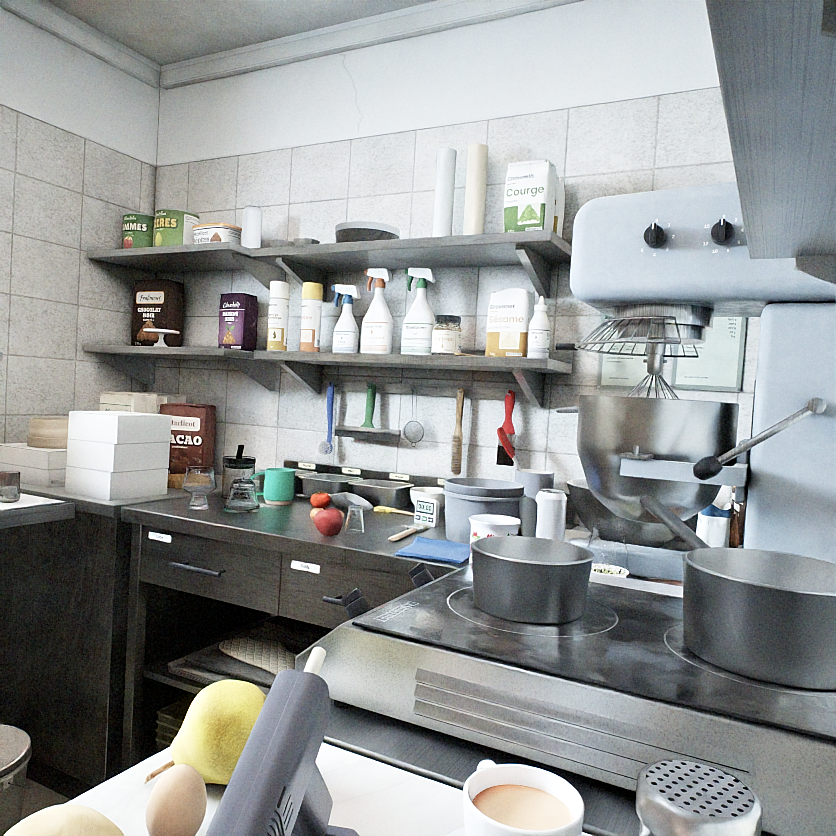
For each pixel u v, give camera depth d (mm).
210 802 565
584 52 1983
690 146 1846
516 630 731
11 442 2322
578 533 1851
